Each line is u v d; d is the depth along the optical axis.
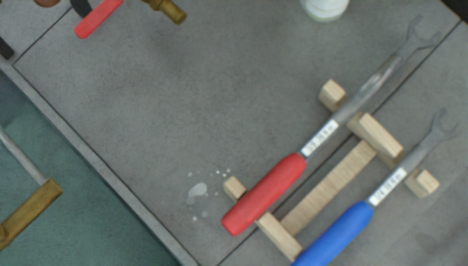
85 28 0.699
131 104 0.789
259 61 0.750
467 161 0.655
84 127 0.802
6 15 0.864
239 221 0.670
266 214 0.675
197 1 0.787
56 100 0.820
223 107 0.754
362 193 0.687
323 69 0.725
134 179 0.771
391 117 0.691
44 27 0.844
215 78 0.763
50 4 0.755
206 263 0.727
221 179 0.739
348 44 0.720
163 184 0.759
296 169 0.662
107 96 0.800
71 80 0.819
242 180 0.732
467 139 0.659
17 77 0.787
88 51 0.819
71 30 0.831
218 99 0.757
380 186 0.636
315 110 0.720
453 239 1.368
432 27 0.692
